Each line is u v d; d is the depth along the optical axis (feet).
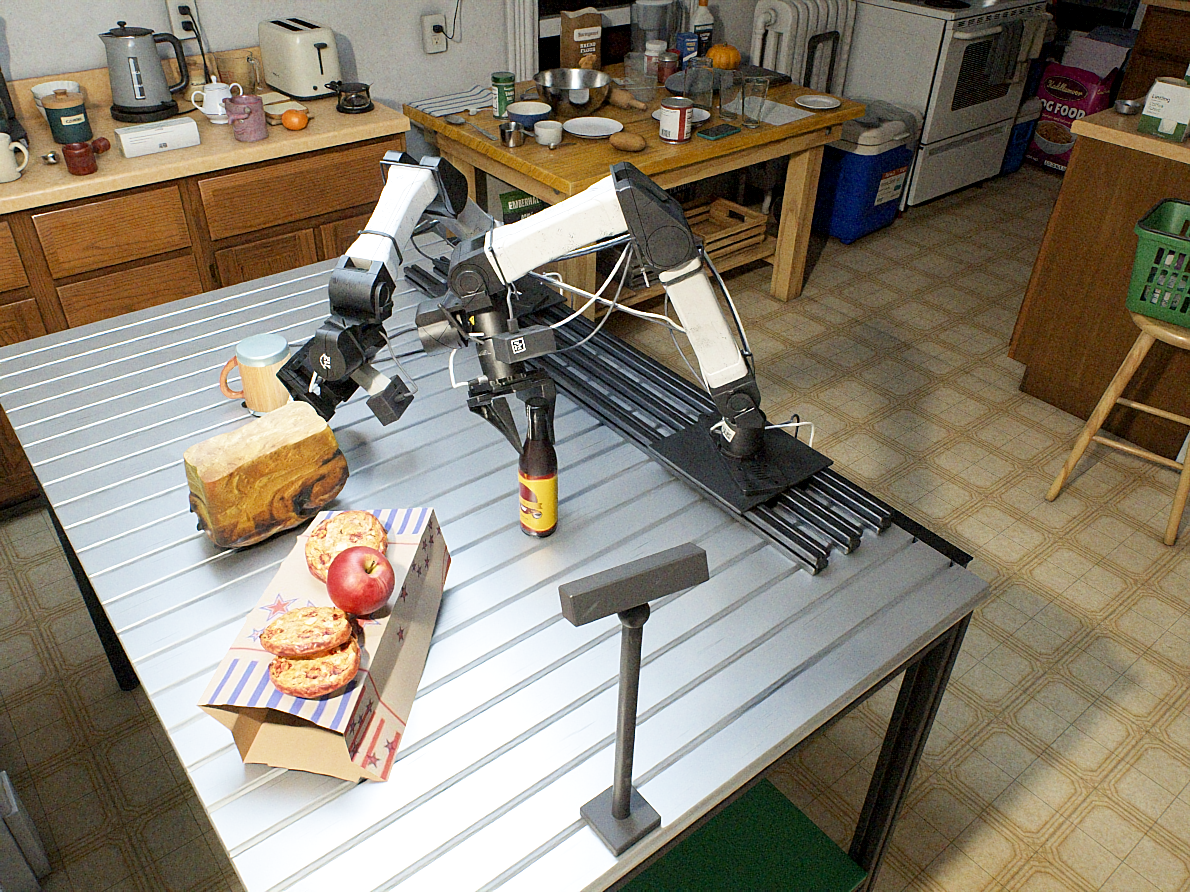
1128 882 5.994
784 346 11.553
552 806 3.153
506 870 2.970
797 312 12.292
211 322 5.846
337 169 8.794
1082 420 10.327
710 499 4.478
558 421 5.022
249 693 3.157
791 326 11.976
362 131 8.725
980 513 8.986
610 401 5.007
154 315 5.907
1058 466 9.625
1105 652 7.577
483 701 3.504
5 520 8.659
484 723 3.423
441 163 4.571
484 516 4.372
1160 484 9.408
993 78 13.925
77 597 7.877
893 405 10.508
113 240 7.835
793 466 4.531
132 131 7.850
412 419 5.013
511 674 3.611
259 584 3.984
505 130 9.566
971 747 6.810
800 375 11.000
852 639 3.788
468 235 5.305
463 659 3.667
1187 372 9.296
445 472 4.640
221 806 3.168
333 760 3.250
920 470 9.529
